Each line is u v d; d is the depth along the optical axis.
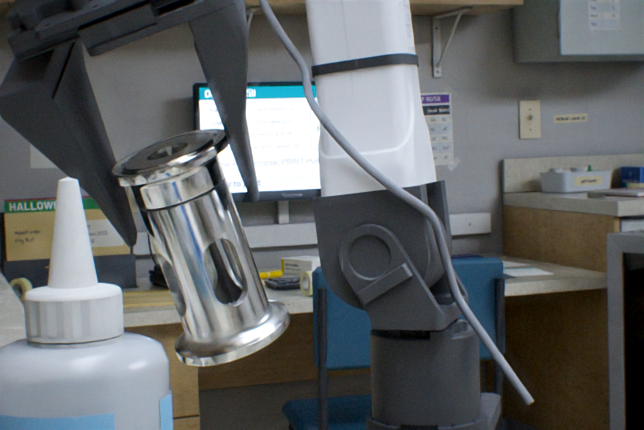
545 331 3.176
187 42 3.194
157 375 0.382
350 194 0.652
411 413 0.651
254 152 3.162
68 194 0.387
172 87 3.187
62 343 0.379
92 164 0.464
